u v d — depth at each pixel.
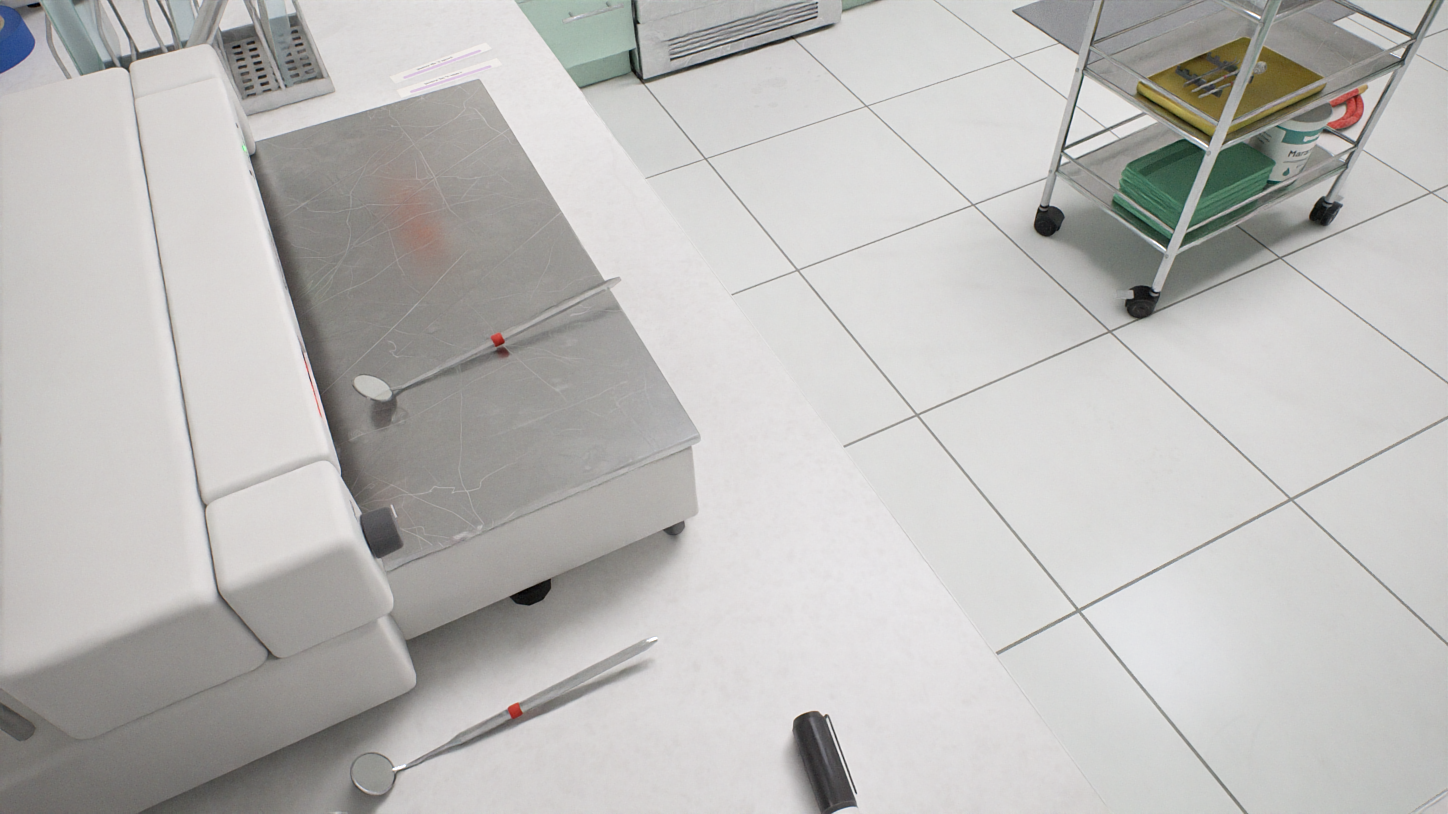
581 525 0.520
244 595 0.393
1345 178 1.977
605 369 0.545
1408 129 2.290
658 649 0.526
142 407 0.452
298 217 0.644
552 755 0.490
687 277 0.718
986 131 2.345
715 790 0.476
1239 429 1.733
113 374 0.467
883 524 0.572
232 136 0.595
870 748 0.487
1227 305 1.935
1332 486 1.647
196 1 0.811
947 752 0.484
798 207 2.183
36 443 0.440
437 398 0.536
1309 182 1.925
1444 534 1.579
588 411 0.526
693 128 2.397
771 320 1.953
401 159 0.683
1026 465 1.698
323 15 0.995
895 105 2.430
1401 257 2.007
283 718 0.464
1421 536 1.578
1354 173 2.190
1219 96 1.717
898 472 1.698
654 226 0.757
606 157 0.818
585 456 0.506
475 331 0.569
